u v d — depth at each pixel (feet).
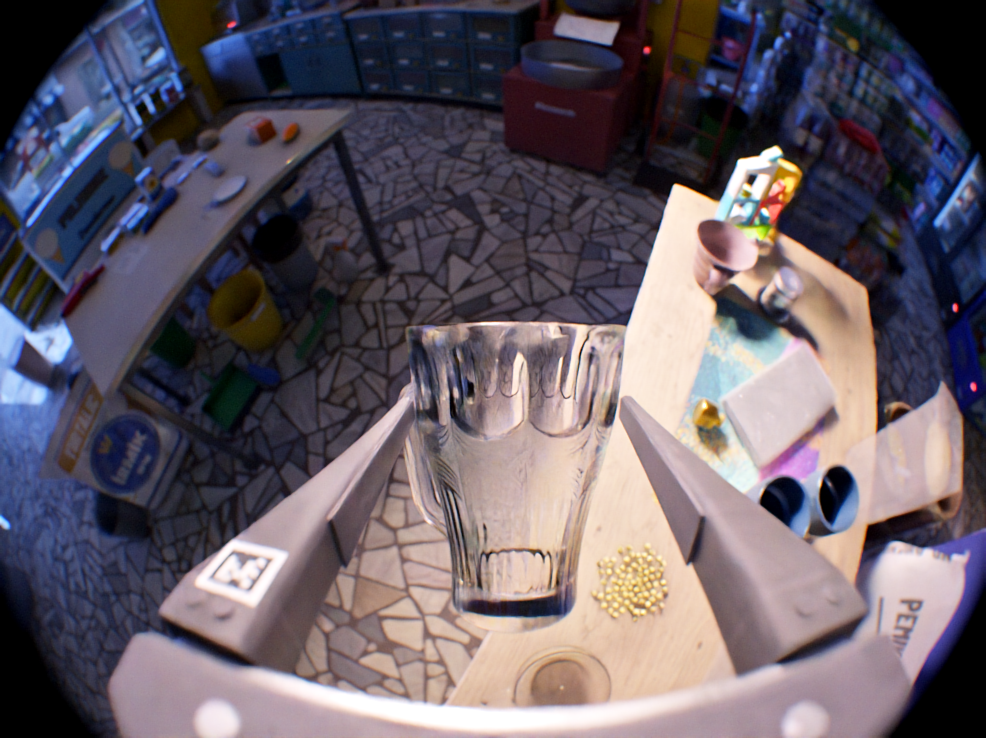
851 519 0.964
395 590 3.714
